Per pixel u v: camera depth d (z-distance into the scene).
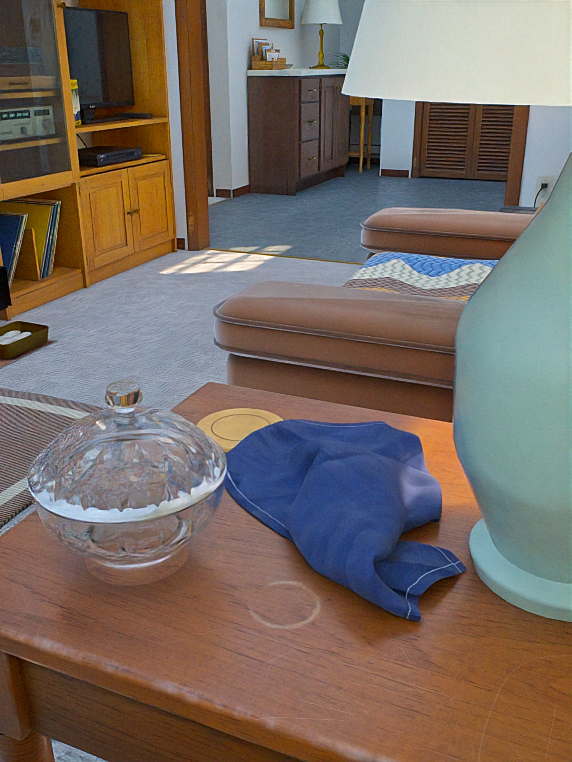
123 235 3.584
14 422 2.116
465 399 0.497
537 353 0.438
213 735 0.508
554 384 0.433
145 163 3.909
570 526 0.471
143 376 2.438
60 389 2.344
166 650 0.491
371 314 1.014
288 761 0.487
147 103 3.782
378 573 0.542
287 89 5.447
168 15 3.656
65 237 3.333
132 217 3.627
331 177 6.528
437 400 1.010
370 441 0.745
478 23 0.328
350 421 0.803
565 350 0.429
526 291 0.453
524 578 0.527
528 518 0.484
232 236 4.391
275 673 0.472
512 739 0.426
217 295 3.281
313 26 6.528
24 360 2.574
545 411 0.442
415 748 0.420
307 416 0.815
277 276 3.567
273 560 0.580
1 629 0.513
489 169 6.313
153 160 3.753
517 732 0.430
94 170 3.346
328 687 0.462
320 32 6.169
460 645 0.494
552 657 0.484
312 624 0.513
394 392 1.032
